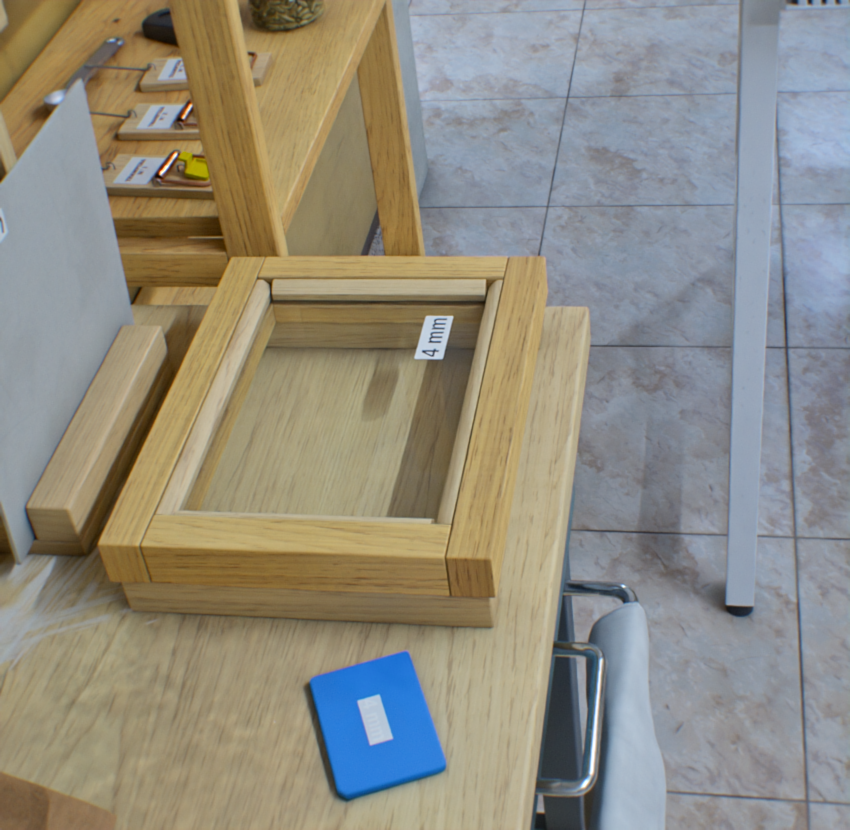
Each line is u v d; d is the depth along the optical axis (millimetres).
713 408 2233
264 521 787
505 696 750
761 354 1628
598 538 2043
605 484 2127
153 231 1057
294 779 724
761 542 2002
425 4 3512
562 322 996
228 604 809
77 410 913
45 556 871
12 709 780
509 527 846
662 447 2176
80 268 906
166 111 1159
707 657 1856
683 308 2441
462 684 759
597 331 2418
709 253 2558
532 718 737
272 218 1010
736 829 1657
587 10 3385
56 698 782
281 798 716
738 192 1502
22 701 783
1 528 861
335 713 747
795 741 1741
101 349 950
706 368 2310
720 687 1816
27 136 1170
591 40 3261
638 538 2034
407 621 794
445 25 3407
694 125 2914
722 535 2020
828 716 1764
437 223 2735
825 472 2096
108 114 1160
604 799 911
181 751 745
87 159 905
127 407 922
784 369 2287
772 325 2378
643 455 2167
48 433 875
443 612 784
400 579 767
